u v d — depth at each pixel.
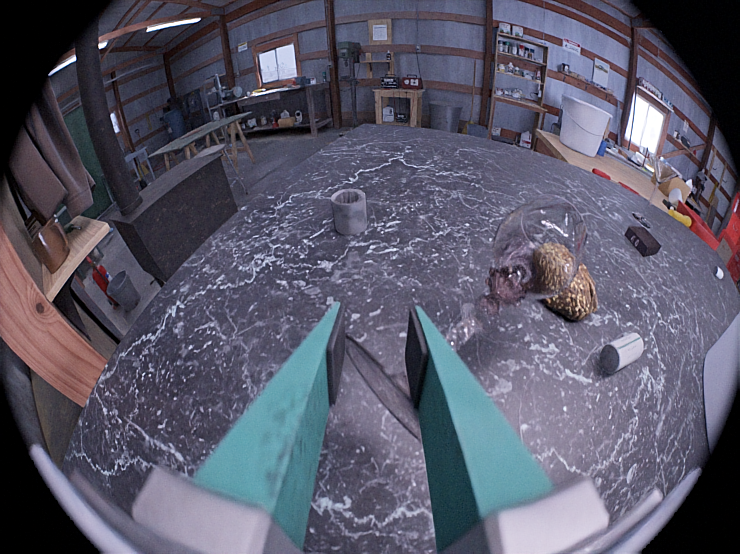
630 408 0.151
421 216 0.381
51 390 0.743
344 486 0.152
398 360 0.227
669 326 0.201
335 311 0.093
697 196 1.537
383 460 0.167
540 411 0.178
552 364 0.208
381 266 0.310
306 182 0.483
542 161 0.600
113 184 0.797
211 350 0.235
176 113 4.032
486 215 0.383
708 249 0.347
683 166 1.617
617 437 0.136
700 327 0.175
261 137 4.192
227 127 4.271
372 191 0.441
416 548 0.112
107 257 1.940
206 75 3.699
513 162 0.566
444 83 3.018
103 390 0.180
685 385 0.130
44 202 0.178
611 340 0.212
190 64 3.460
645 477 0.086
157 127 4.166
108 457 0.124
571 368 0.201
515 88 2.582
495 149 0.633
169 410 0.183
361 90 3.528
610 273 0.286
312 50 3.107
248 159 3.276
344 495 0.147
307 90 3.119
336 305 0.098
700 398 0.100
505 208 0.400
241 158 3.371
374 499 0.144
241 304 0.277
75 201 0.266
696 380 0.123
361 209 0.333
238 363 0.226
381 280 0.295
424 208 0.397
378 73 3.225
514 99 2.532
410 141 0.650
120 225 0.978
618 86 1.681
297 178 0.501
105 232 0.317
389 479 0.156
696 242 0.370
